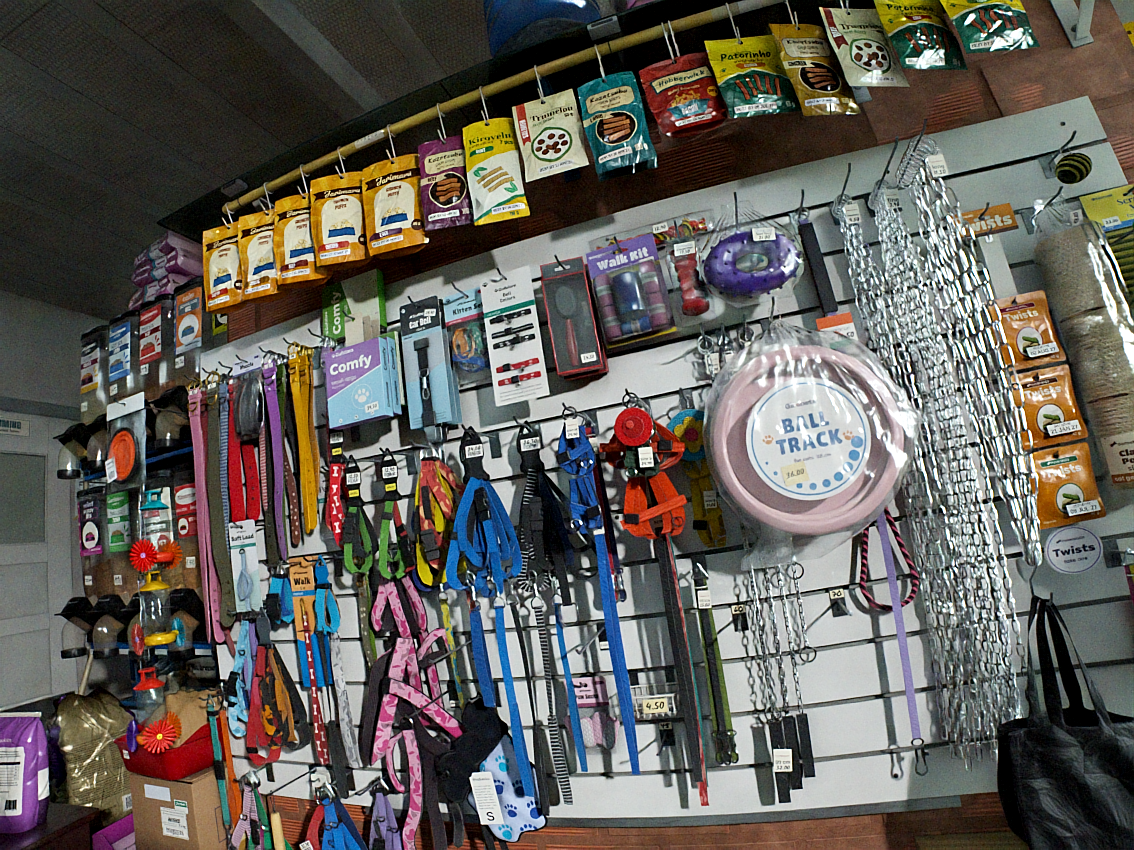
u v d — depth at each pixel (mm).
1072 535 757
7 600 2946
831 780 867
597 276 1036
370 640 1165
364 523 1124
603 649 1028
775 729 875
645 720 999
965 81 978
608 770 993
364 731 1110
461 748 1005
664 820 947
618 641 944
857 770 856
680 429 985
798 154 1076
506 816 965
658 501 915
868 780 847
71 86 1974
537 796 958
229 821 1126
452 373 1181
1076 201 854
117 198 2696
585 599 1055
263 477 1294
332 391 1153
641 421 885
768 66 918
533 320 1080
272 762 1116
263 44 1829
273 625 1283
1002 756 681
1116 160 840
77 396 3666
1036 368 798
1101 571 776
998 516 842
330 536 1242
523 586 1033
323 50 2028
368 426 1264
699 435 974
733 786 918
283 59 1917
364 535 1120
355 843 1054
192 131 2381
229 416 1334
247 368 1313
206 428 1378
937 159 755
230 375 1439
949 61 819
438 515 1112
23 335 3354
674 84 953
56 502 3345
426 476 1127
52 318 3566
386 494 1121
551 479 1109
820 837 891
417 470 1208
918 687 845
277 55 1892
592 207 1205
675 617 919
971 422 809
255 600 1201
